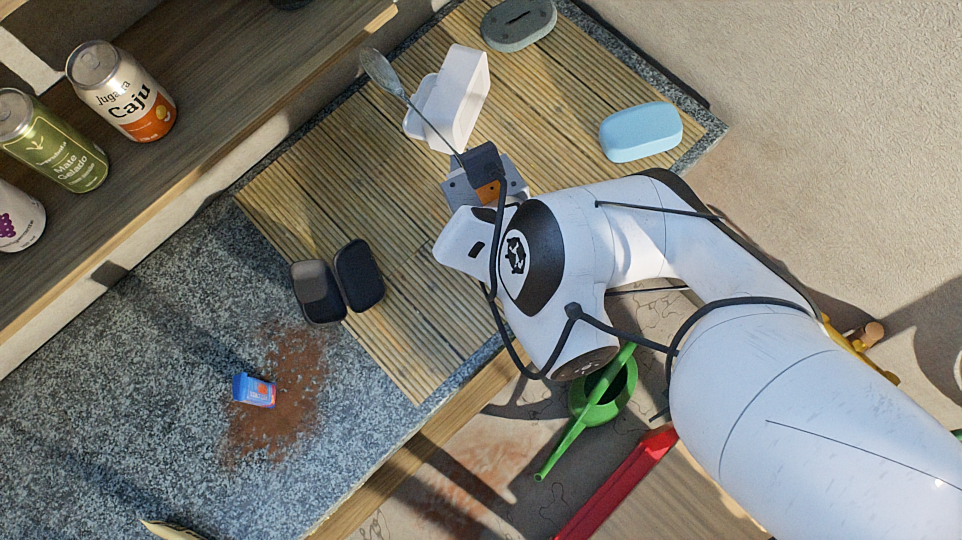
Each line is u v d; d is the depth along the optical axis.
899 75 0.811
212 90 0.783
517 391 1.874
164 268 1.139
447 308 1.071
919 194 0.924
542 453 1.818
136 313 1.119
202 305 1.113
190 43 0.806
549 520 1.766
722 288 0.540
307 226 1.136
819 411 0.354
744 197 1.286
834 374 0.369
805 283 1.337
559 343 0.595
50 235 0.746
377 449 1.017
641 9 1.116
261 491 1.014
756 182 1.218
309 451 1.026
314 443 1.028
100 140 0.777
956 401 1.214
